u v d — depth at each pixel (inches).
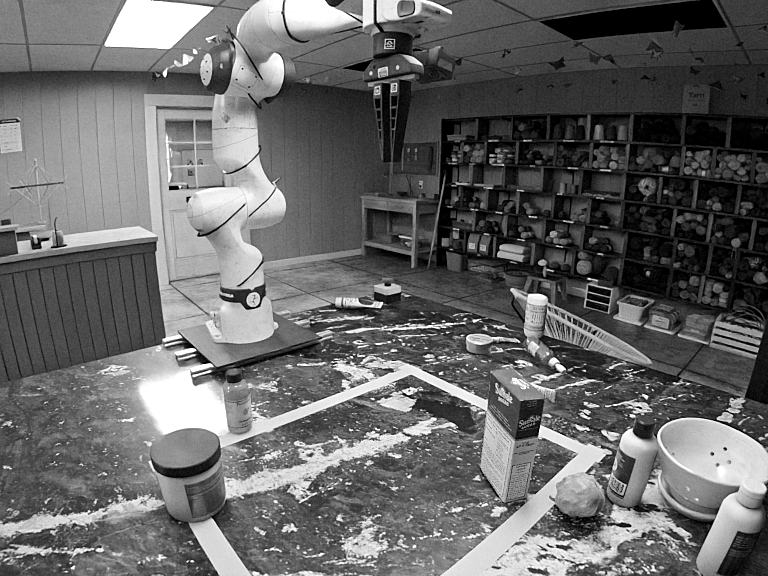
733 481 22.15
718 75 125.40
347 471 26.62
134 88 165.59
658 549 19.45
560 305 172.68
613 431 30.36
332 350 44.66
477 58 159.46
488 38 132.04
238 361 39.43
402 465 27.28
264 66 34.88
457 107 217.72
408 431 30.99
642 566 18.56
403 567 19.57
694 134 131.40
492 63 165.89
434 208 231.81
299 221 234.42
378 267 232.93
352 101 237.25
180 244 199.93
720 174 128.37
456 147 223.46
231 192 39.91
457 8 106.30
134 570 18.09
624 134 150.16
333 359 42.59
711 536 17.23
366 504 23.83
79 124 155.21
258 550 20.25
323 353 43.91
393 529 22.01
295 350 44.48
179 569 18.57
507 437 23.17
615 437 29.61
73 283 92.87
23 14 84.90
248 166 39.56
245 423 29.76
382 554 20.36
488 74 186.96
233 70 33.40
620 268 160.81
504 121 198.44
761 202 117.27
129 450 27.26
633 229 155.16
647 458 21.53
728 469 22.95
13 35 97.38
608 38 118.15
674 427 24.94
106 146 164.64
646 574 18.05
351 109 238.15
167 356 42.11
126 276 100.91
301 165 227.08
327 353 43.93
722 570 16.46
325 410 33.56
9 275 82.83
